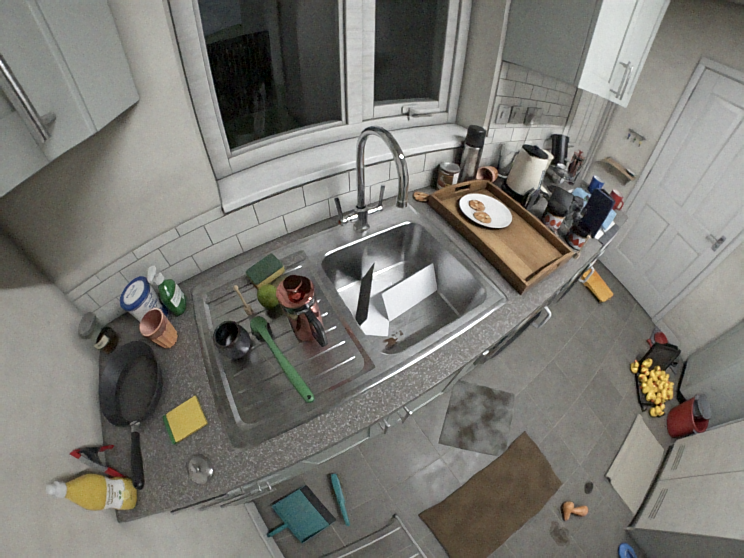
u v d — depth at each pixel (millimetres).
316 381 566
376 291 917
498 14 541
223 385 539
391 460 1211
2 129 82
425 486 1124
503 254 789
